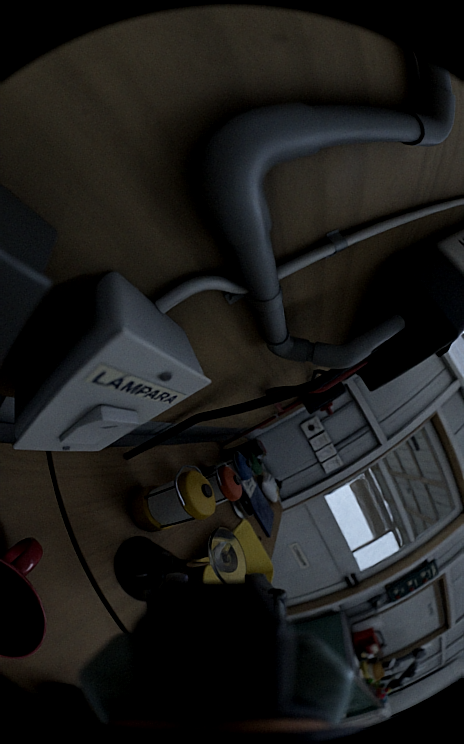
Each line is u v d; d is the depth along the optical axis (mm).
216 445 773
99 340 66
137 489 315
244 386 333
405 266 152
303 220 100
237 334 189
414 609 549
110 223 62
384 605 651
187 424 311
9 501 114
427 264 143
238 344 207
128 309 73
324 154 60
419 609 525
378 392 1177
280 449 1293
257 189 56
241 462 520
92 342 67
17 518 111
